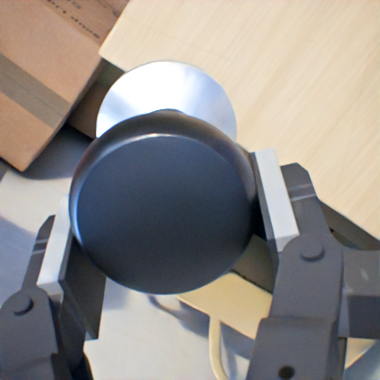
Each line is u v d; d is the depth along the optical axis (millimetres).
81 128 989
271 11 311
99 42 691
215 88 183
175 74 179
